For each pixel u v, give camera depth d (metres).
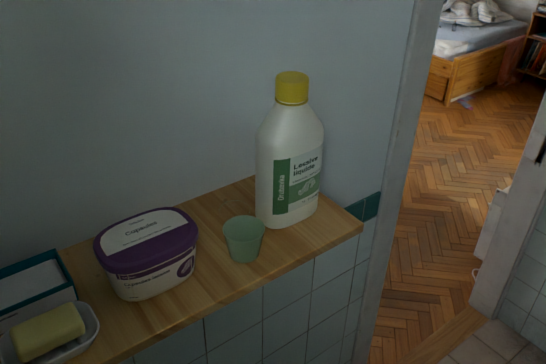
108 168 0.685
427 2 0.924
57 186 0.649
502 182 3.505
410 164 3.680
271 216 0.728
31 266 0.637
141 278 0.593
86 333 0.570
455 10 4.924
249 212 0.780
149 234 0.622
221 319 1.010
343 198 1.094
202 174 0.799
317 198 0.772
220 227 0.747
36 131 0.598
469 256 2.842
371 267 1.310
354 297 1.350
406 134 1.100
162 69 0.664
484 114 4.439
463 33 4.687
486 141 4.012
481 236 2.421
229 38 0.707
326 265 1.172
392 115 1.058
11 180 0.607
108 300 0.620
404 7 0.914
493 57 4.675
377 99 0.997
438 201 3.291
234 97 0.764
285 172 0.685
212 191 0.826
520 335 2.372
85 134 0.639
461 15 4.847
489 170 3.637
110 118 0.650
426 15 0.940
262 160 0.684
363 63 0.917
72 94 0.604
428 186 3.439
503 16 5.145
